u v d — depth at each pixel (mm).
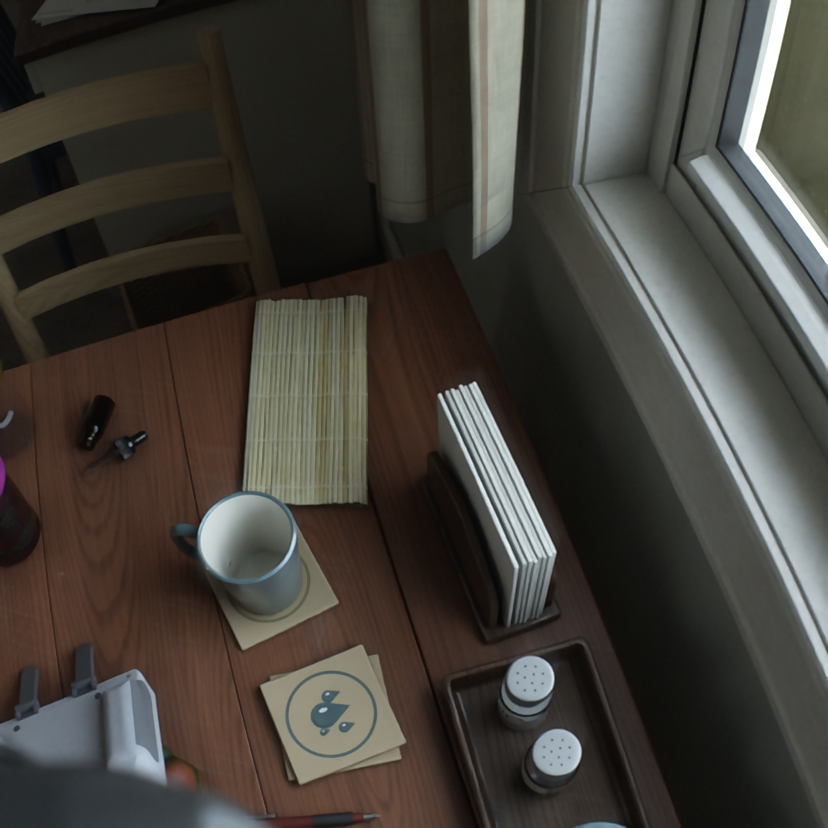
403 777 706
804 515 585
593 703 718
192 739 730
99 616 794
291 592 763
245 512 759
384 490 849
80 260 2064
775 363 649
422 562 808
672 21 626
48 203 1098
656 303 688
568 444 1039
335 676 746
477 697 731
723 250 681
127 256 1199
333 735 718
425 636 771
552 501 832
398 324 950
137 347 956
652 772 692
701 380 648
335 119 1662
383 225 1918
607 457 910
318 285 985
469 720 721
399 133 704
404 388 907
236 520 763
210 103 1051
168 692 753
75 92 1002
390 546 818
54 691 756
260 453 866
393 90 668
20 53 1306
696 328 673
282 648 772
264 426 885
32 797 121
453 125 718
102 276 1212
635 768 695
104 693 682
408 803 694
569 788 684
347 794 700
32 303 1194
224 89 1032
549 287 946
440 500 795
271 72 1530
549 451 1132
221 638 779
